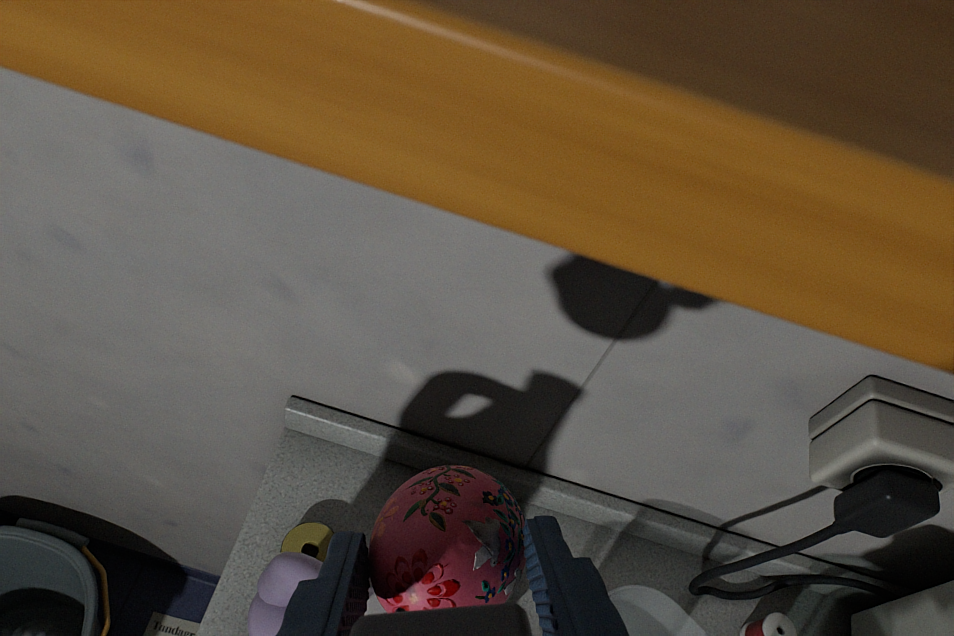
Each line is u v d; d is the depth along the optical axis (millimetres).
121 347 657
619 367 502
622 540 681
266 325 567
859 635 650
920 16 83
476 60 69
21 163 476
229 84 78
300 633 198
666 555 682
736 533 667
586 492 655
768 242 78
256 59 75
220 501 949
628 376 508
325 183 424
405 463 673
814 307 85
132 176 460
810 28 77
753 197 74
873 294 81
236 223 473
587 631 189
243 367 632
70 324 644
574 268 432
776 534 650
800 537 643
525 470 655
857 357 437
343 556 246
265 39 73
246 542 616
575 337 486
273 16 70
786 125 69
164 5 72
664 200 77
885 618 626
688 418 533
